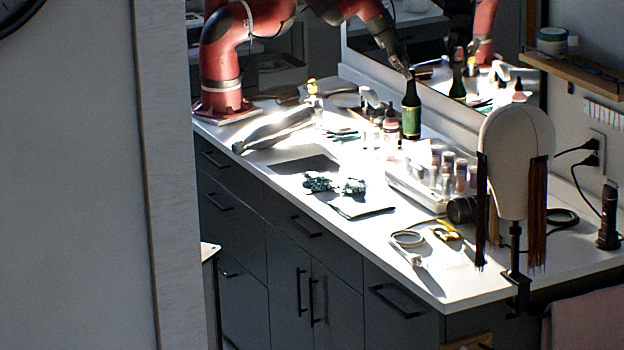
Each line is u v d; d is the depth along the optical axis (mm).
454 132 4613
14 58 1793
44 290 1909
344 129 4764
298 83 6657
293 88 5125
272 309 4643
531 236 3532
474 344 3707
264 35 4798
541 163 3487
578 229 3949
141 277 1971
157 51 1864
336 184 4289
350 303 4105
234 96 4886
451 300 3575
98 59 1845
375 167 4439
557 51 3912
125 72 1868
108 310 1963
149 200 1925
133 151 1908
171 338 2006
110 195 1912
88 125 1867
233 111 4874
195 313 2011
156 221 1939
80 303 1940
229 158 4726
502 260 3781
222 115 4857
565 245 3854
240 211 4729
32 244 1881
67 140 1859
